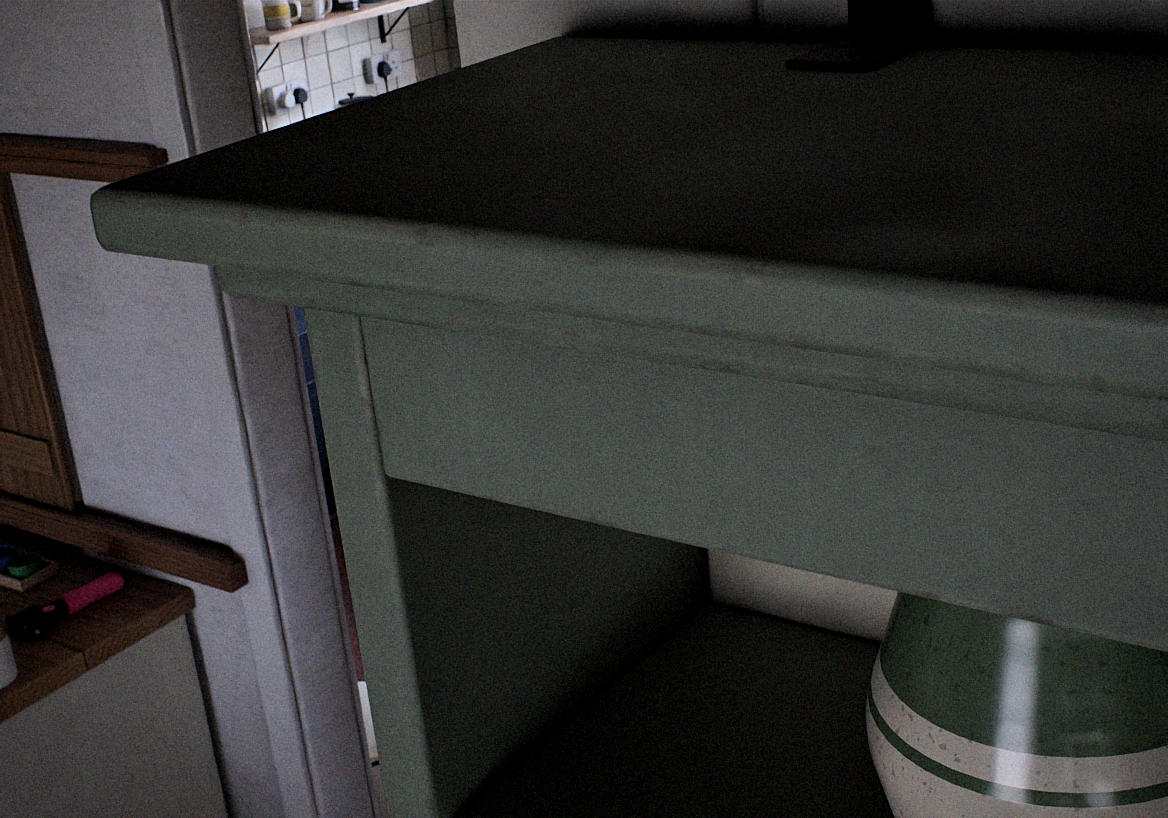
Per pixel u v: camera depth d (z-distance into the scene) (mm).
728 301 358
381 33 5564
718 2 604
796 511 425
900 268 338
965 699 459
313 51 5328
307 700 2589
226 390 2376
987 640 454
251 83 2317
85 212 2444
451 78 582
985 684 455
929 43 562
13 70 2424
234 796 2781
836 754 580
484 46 674
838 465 412
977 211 370
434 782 559
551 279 385
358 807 2728
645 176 427
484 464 486
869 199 388
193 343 2382
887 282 335
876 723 494
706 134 465
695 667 643
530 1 653
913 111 468
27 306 2578
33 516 2740
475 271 398
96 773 2532
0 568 2723
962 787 462
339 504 531
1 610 2617
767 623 669
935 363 335
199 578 2521
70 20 2307
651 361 435
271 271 443
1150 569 372
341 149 492
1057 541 384
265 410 2426
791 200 393
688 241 370
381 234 413
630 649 650
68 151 2334
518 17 659
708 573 692
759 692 622
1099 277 321
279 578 2502
